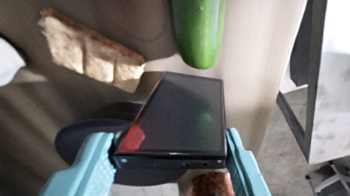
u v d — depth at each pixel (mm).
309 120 432
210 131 109
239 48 156
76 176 65
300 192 2463
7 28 121
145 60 151
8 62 118
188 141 98
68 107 173
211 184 294
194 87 147
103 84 161
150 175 215
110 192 307
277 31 150
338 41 263
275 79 187
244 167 92
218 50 126
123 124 149
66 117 181
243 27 144
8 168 224
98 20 125
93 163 72
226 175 319
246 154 100
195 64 124
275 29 149
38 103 165
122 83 148
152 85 170
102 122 144
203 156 93
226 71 171
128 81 148
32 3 113
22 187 259
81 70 136
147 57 150
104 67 135
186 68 162
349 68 303
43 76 148
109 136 86
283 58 170
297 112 1216
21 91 154
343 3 226
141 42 140
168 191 339
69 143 155
